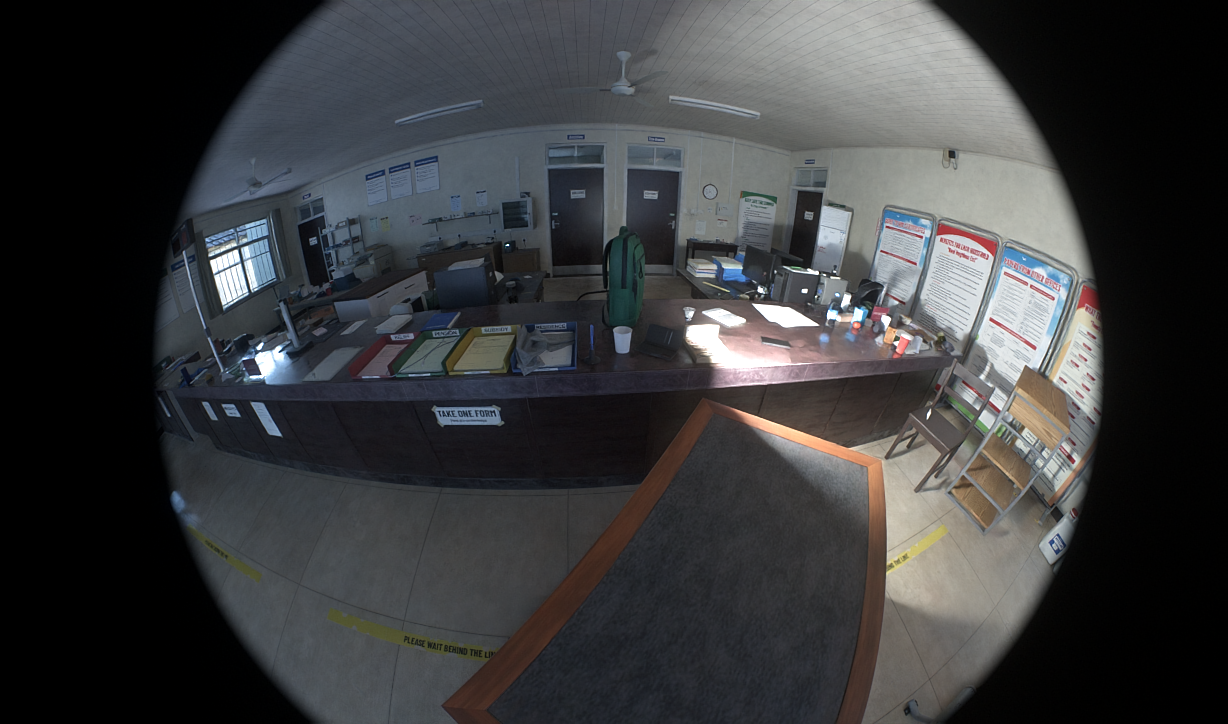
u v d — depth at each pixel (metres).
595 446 1.516
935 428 1.404
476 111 2.890
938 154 1.832
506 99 2.662
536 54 1.656
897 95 1.274
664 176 4.958
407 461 1.447
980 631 0.501
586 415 1.404
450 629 0.895
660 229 5.488
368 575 0.993
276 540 0.903
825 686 0.318
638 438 1.522
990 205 1.407
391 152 3.719
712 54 1.630
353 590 0.892
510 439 1.431
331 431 1.276
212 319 2.017
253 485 1.128
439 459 1.458
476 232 4.872
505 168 4.396
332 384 1.006
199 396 0.812
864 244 3.479
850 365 1.313
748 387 1.441
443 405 1.280
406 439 1.362
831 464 0.865
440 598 1.011
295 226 3.803
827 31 0.899
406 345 1.308
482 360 1.171
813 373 1.300
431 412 1.293
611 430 1.471
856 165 3.215
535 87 2.418
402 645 0.758
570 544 1.366
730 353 1.260
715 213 5.245
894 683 0.539
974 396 1.872
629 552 0.649
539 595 1.117
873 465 0.839
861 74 1.237
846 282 2.017
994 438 1.177
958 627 0.604
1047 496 0.824
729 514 0.737
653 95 2.810
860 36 0.802
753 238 5.462
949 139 1.462
